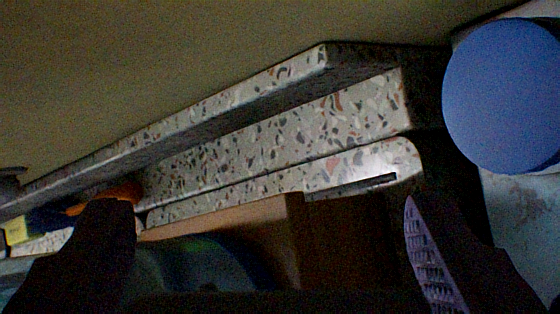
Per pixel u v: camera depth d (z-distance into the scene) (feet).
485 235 2.169
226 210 2.205
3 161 2.839
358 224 2.149
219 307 0.239
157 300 0.243
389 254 2.204
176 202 3.020
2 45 1.515
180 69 1.954
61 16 1.411
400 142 2.095
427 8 1.799
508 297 0.448
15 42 1.511
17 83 1.811
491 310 0.434
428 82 2.139
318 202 2.069
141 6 1.435
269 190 2.555
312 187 2.387
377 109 2.150
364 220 2.168
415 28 1.966
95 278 0.487
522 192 1.883
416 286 2.174
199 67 1.969
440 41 2.163
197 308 0.238
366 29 1.889
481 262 0.493
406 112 2.070
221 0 1.482
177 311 0.237
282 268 2.021
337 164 2.294
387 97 2.118
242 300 0.243
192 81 2.109
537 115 1.484
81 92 2.009
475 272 0.480
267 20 1.666
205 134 2.609
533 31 1.480
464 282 0.472
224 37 1.737
